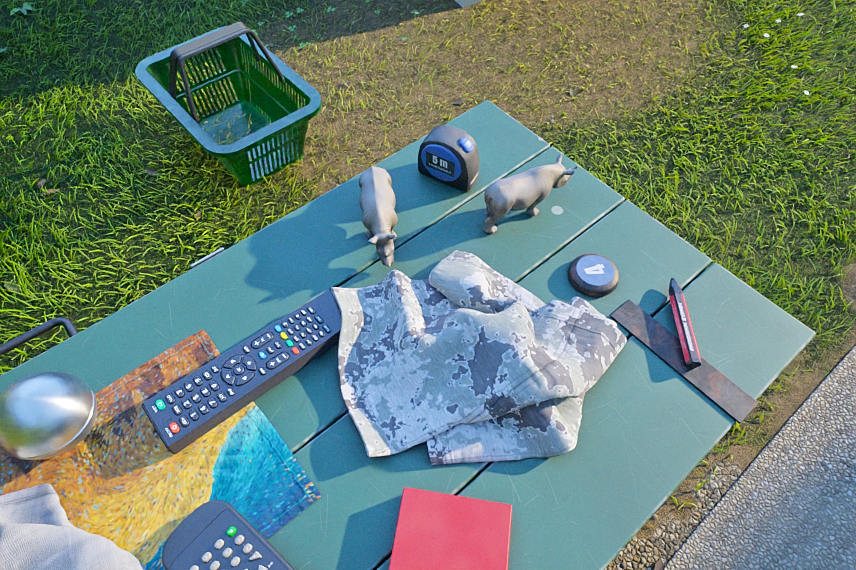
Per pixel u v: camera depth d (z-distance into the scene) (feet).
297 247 2.188
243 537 1.554
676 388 1.879
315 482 1.697
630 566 3.260
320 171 4.957
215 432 1.773
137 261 4.414
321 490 1.685
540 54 5.956
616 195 2.357
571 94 5.587
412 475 1.711
